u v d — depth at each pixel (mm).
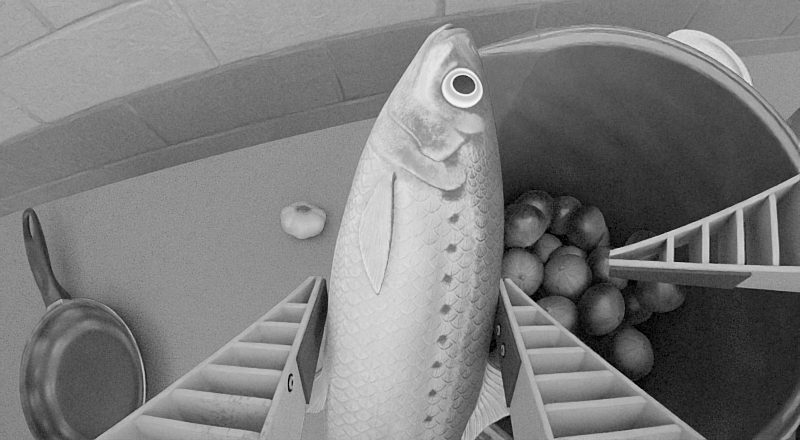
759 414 175
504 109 288
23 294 488
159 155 934
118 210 520
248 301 469
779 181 222
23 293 489
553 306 330
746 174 248
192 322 464
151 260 493
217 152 985
